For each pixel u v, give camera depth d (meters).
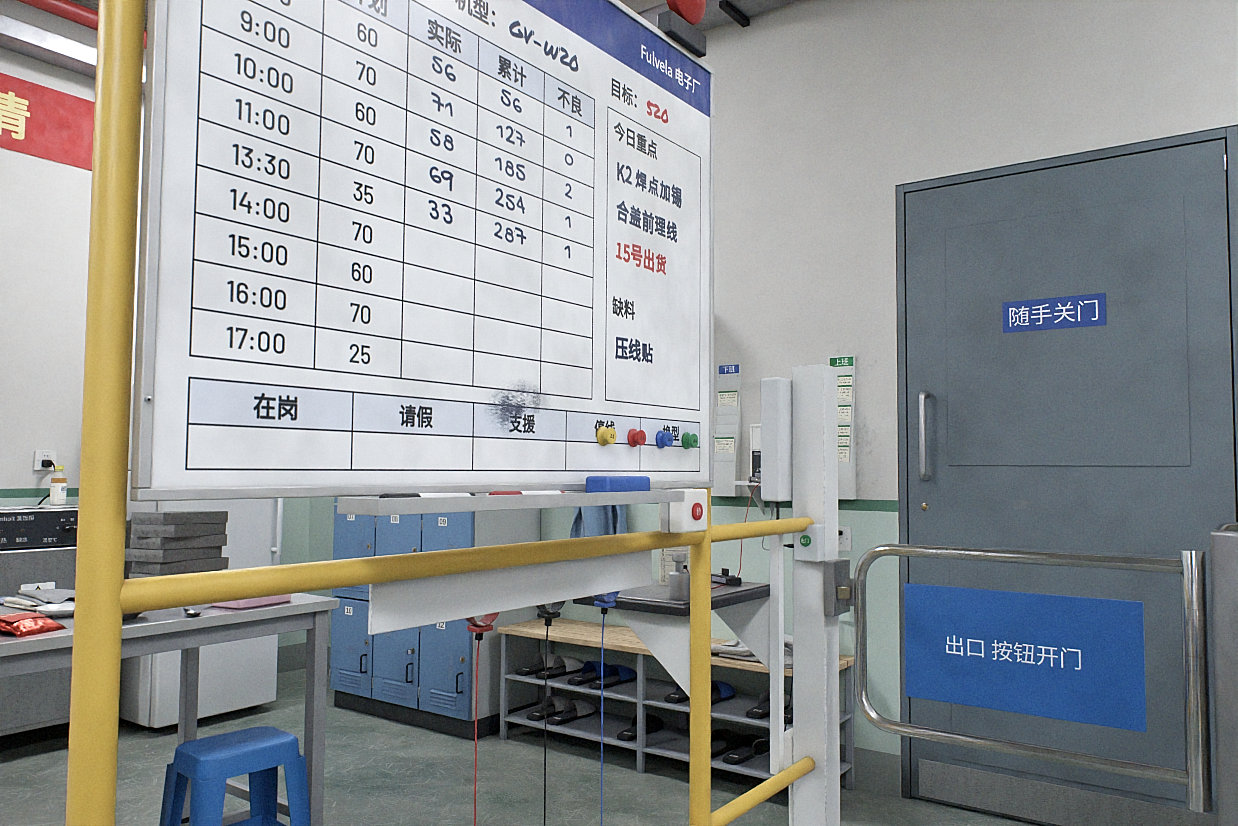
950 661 1.894
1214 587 1.592
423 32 1.110
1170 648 2.646
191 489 0.855
